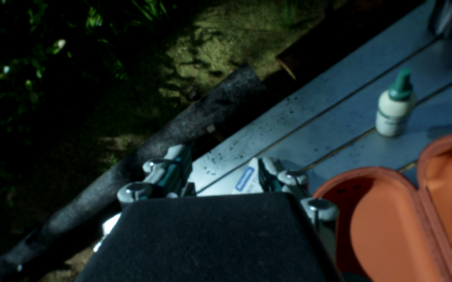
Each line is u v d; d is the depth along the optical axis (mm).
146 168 131
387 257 344
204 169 560
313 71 1211
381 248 351
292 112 494
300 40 1180
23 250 1761
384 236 353
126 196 102
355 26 1063
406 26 435
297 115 486
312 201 102
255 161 453
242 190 448
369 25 1097
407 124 364
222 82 1291
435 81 387
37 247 1717
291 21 1391
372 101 424
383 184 364
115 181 1480
